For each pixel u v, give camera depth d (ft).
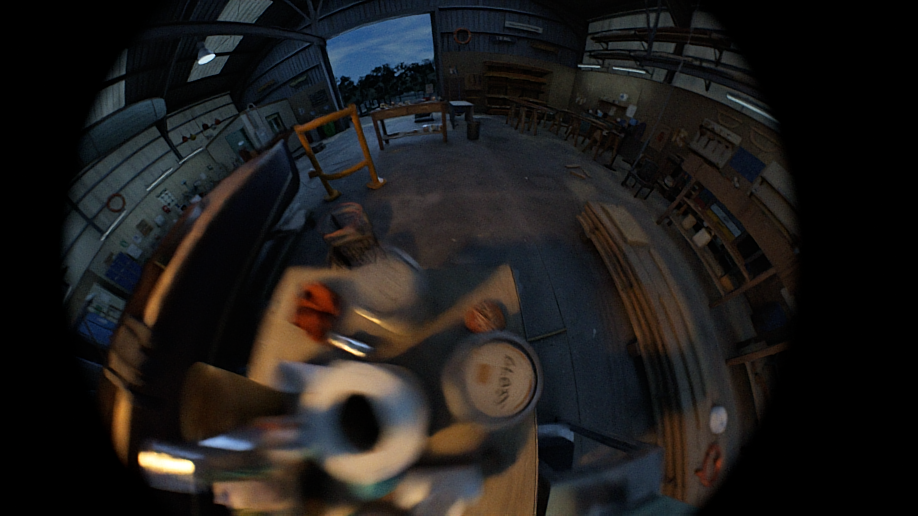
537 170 6.839
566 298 3.220
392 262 0.793
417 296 0.683
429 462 0.514
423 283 0.723
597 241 3.600
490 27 9.065
